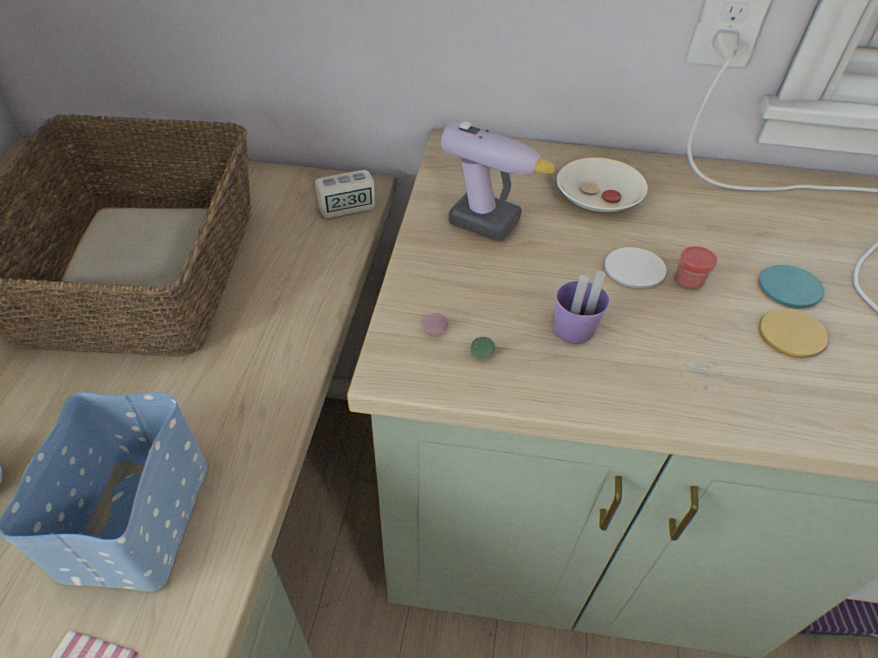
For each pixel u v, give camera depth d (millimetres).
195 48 1128
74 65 1184
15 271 1000
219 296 1035
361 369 837
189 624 742
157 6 1082
